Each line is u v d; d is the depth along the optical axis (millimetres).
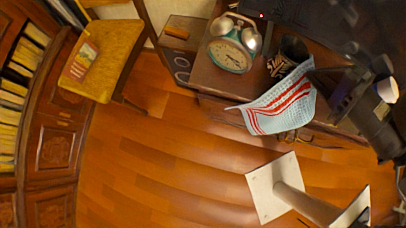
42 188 474
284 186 704
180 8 580
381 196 654
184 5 558
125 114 945
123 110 952
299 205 495
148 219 779
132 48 573
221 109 528
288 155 839
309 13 225
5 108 282
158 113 940
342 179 774
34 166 430
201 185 831
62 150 661
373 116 103
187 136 902
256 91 306
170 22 556
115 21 561
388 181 677
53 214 514
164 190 827
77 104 764
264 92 305
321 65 320
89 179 838
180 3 550
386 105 90
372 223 592
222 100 461
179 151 882
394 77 191
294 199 550
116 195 816
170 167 860
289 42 251
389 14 93
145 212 791
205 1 513
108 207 792
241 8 290
